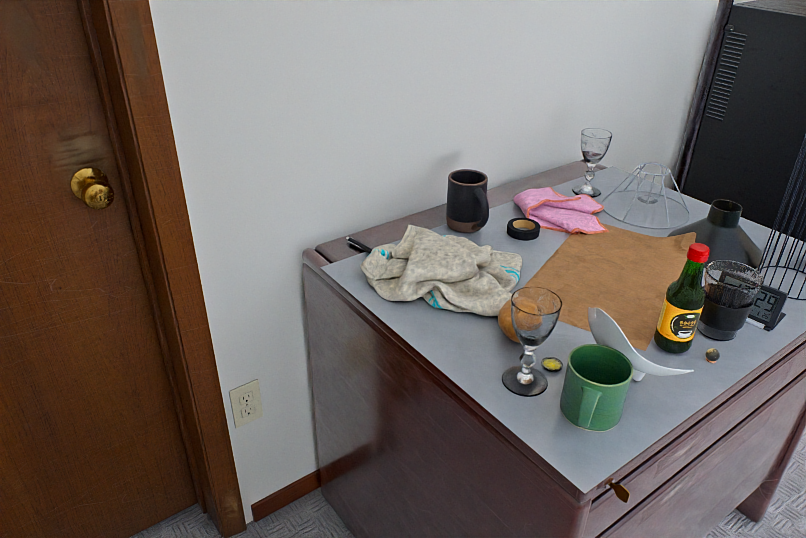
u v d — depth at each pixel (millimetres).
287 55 1144
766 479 1582
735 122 1887
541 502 887
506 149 1606
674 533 1213
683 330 1002
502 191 1562
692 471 1102
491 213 1456
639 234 1379
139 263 1280
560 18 1520
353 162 1336
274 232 1292
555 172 1668
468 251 1157
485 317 1114
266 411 1498
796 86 1724
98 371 1329
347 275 1222
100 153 1144
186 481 1610
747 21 1774
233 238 1241
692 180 2056
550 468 848
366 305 1138
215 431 1411
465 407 977
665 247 1328
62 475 1385
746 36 1788
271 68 1136
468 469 1024
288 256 1340
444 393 1012
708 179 2010
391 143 1375
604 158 1884
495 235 1368
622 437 880
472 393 950
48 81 1046
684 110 2037
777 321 1111
